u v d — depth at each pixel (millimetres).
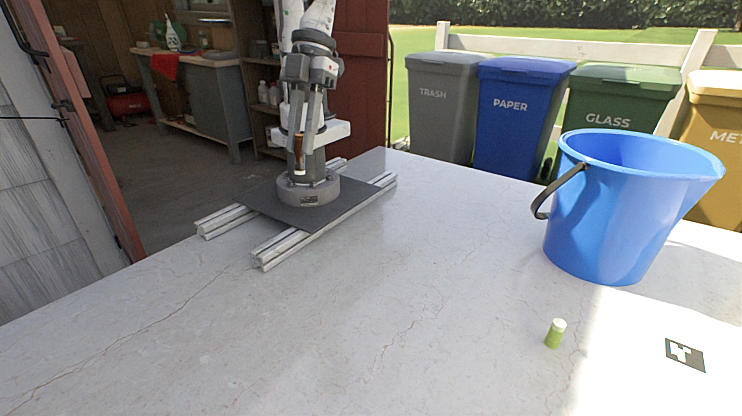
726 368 577
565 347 604
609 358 587
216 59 2800
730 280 768
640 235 667
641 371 567
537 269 786
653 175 590
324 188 910
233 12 2672
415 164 1304
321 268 775
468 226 937
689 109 1935
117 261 1678
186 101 3787
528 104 2388
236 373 549
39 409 499
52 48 851
